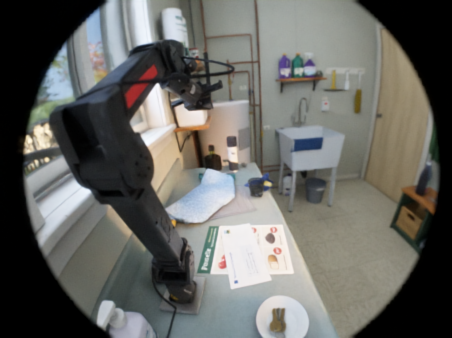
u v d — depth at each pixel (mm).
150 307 391
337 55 1927
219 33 1788
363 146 2406
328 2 1686
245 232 604
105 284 361
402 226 1483
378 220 1753
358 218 1828
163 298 366
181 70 410
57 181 383
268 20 1760
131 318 274
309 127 2132
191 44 1813
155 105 881
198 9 1679
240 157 1765
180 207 712
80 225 313
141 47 293
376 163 2244
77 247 295
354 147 2404
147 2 714
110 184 205
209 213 679
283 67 1853
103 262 376
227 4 1677
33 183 312
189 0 1618
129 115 223
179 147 1202
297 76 1890
